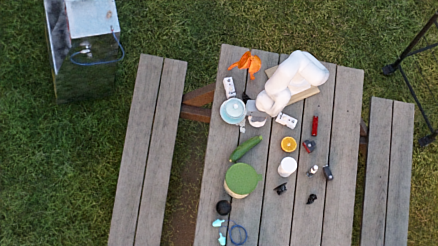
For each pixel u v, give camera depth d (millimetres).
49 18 4486
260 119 4163
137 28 5027
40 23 4910
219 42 5110
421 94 5255
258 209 3996
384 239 4396
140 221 4153
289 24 5257
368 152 4557
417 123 5183
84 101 4788
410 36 5402
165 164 4295
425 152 5118
